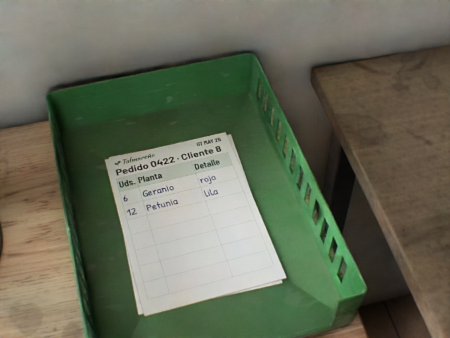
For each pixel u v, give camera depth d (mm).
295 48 858
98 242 710
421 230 710
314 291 671
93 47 779
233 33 815
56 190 760
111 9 746
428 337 1436
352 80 860
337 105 831
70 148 796
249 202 740
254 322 649
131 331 643
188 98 835
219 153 786
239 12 793
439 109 826
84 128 817
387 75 866
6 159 791
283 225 723
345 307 610
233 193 748
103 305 662
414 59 887
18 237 719
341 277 685
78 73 802
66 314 660
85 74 806
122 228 718
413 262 684
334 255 703
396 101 835
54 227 727
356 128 806
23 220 733
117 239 712
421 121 813
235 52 839
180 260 692
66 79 805
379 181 753
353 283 627
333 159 952
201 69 807
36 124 827
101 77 816
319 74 868
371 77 864
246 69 827
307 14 820
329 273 683
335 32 854
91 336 596
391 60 885
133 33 778
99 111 809
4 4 706
